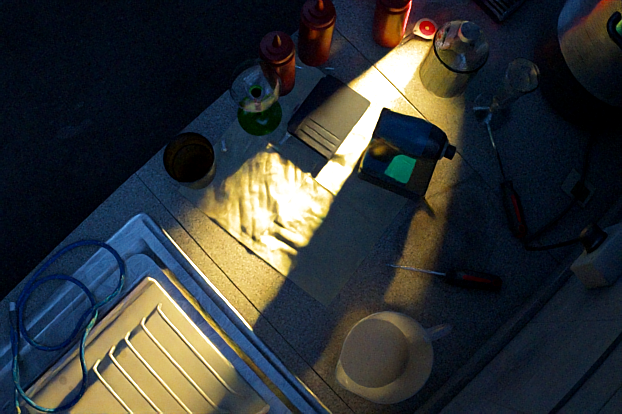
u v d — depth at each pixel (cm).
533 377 86.8
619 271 90.3
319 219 120.5
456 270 119.4
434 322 118.2
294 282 118.9
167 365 115.8
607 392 65.3
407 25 125.9
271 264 119.4
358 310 118.4
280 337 117.7
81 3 222.4
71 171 214.1
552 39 113.1
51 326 117.5
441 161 122.2
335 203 120.8
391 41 121.6
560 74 113.2
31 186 213.4
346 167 121.8
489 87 124.3
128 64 219.3
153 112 217.0
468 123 123.3
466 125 123.2
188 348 116.3
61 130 216.0
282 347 117.4
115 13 221.9
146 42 220.4
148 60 219.5
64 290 118.1
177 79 218.6
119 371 115.6
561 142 122.9
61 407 113.3
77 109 217.0
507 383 93.8
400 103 123.7
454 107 123.7
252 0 222.6
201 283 118.5
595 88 106.4
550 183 121.8
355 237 120.1
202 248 119.8
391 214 120.7
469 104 123.8
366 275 119.3
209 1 222.5
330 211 120.7
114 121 216.5
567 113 120.1
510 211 118.5
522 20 126.4
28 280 118.6
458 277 116.8
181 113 217.0
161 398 115.0
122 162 214.6
